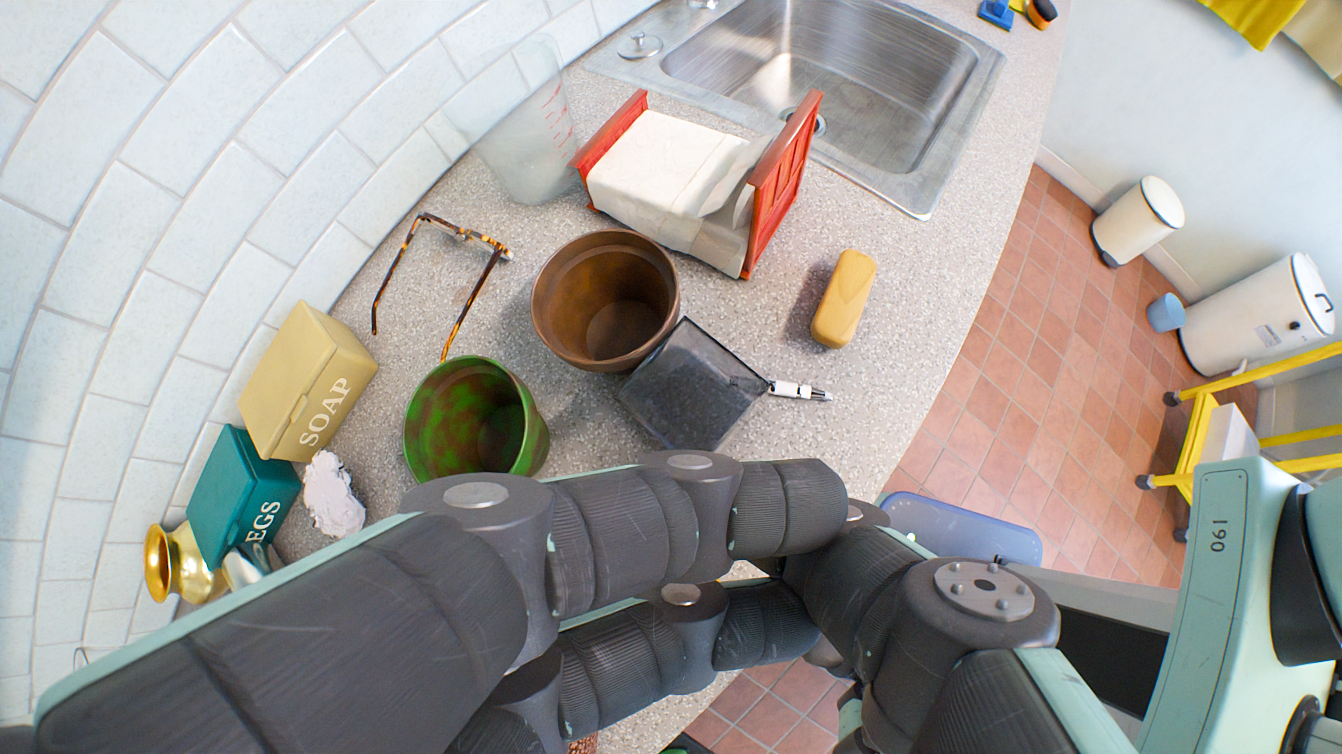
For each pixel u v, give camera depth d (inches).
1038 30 15.87
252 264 12.79
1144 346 40.01
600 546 2.29
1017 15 16.43
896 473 44.52
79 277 6.66
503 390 13.59
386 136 14.48
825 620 2.76
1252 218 21.27
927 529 33.58
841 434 12.96
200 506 13.22
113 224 7.04
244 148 9.87
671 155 13.75
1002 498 41.15
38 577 7.31
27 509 6.63
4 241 3.87
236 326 13.54
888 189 14.55
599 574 2.28
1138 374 39.56
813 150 15.41
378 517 14.90
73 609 9.17
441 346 16.10
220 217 10.53
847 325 12.38
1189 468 28.23
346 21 9.68
